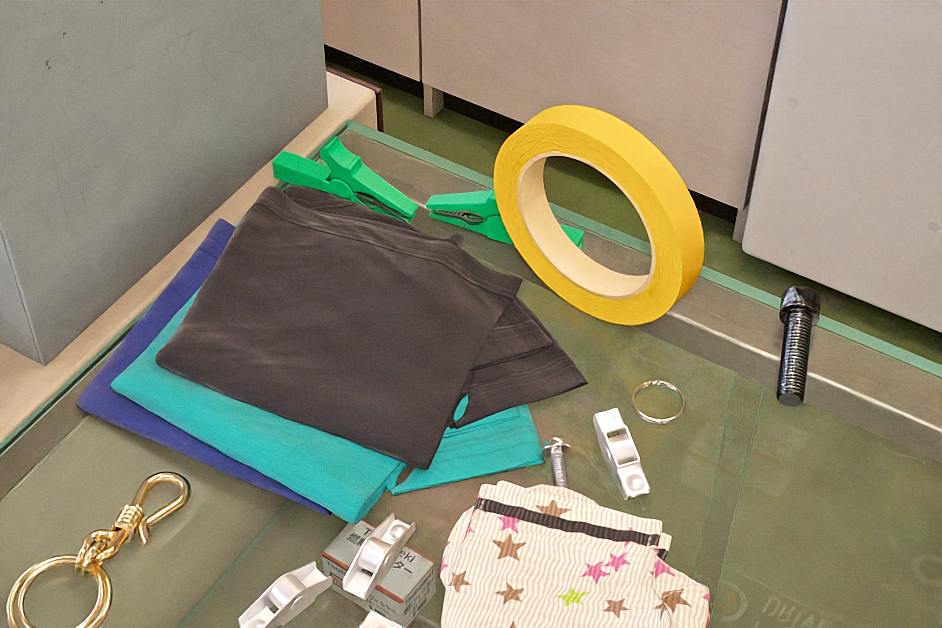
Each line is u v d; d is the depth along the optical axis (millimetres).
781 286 2009
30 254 665
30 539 728
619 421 666
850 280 1916
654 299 692
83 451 738
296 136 824
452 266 731
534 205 726
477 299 722
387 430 654
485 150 2197
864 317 1970
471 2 2029
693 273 680
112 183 696
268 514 950
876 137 1753
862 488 1778
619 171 658
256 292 706
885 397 708
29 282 672
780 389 688
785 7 1779
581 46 1971
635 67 1944
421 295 708
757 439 1828
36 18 609
